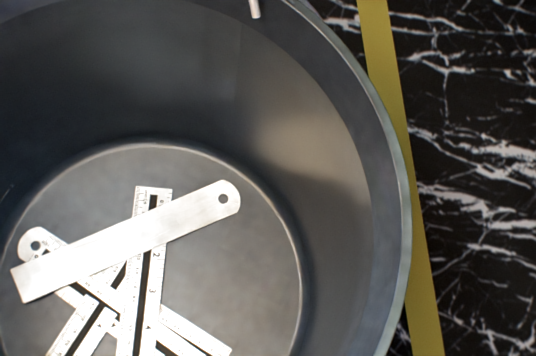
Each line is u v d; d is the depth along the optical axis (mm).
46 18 829
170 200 987
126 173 994
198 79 903
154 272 973
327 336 863
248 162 981
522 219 988
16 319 970
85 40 863
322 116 824
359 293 799
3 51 839
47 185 992
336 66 778
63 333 963
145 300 967
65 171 994
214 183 990
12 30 825
